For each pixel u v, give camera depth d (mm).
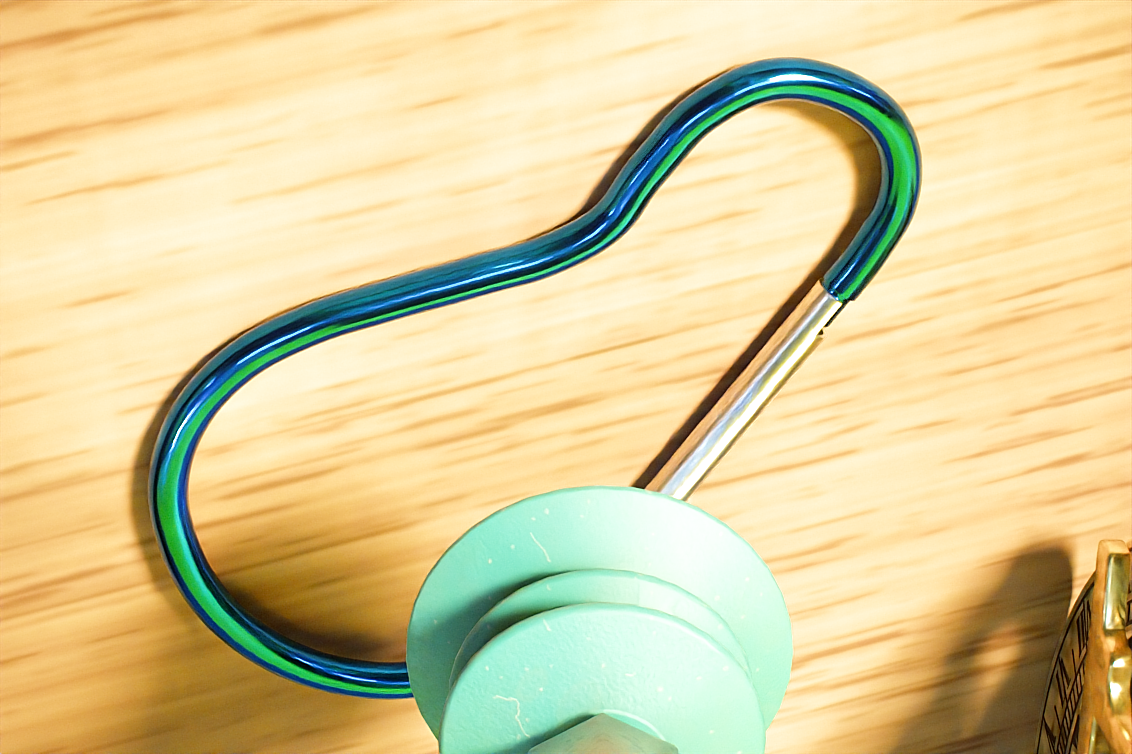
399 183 226
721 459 248
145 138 217
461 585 203
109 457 237
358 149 222
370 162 223
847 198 238
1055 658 283
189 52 213
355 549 251
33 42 209
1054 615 281
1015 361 256
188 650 254
